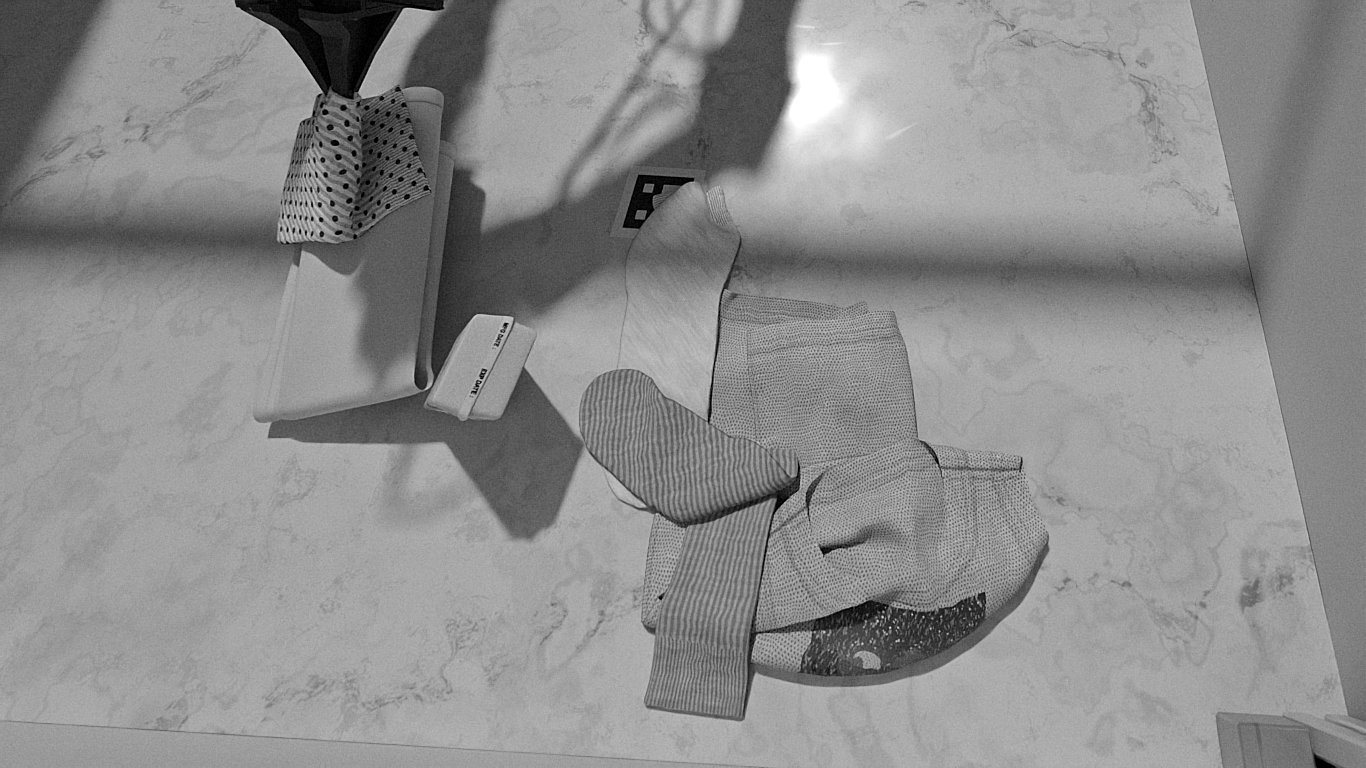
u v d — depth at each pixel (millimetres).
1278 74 544
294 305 526
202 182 635
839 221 607
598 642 457
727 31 717
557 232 606
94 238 609
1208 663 447
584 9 735
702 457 499
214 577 479
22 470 515
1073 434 517
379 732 436
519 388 540
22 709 444
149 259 598
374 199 540
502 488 504
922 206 614
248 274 590
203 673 452
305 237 528
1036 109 664
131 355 557
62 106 680
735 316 564
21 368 553
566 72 693
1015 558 465
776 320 562
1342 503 446
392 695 445
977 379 538
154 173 641
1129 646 452
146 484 509
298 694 446
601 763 416
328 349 515
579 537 488
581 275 585
